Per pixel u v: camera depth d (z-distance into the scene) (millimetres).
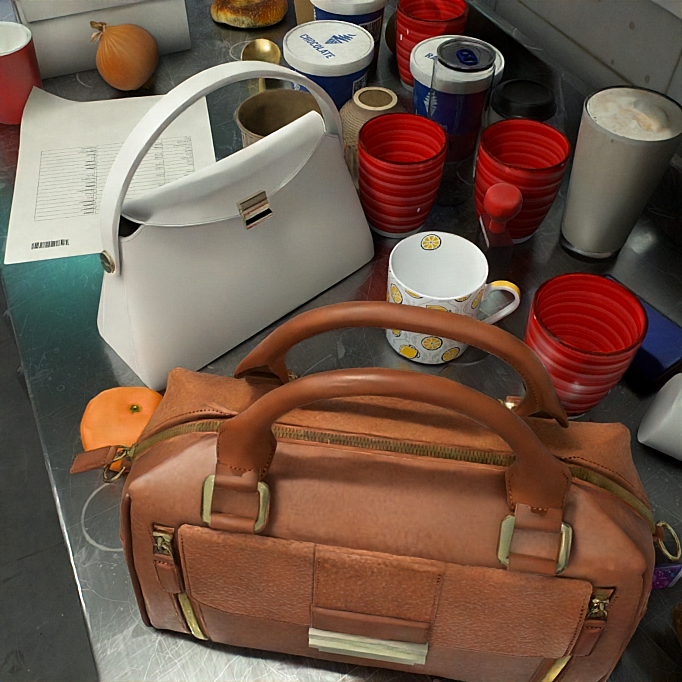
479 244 712
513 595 366
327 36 799
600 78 815
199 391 408
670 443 543
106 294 593
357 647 412
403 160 748
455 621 387
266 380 404
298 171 606
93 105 893
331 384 313
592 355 519
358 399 414
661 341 643
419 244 631
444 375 631
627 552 356
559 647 386
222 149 840
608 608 375
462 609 379
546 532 350
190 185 565
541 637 387
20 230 743
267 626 428
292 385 323
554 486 344
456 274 649
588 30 809
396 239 744
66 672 1319
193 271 582
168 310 583
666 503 554
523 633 387
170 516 376
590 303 589
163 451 393
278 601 400
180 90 513
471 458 379
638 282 710
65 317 667
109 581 508
